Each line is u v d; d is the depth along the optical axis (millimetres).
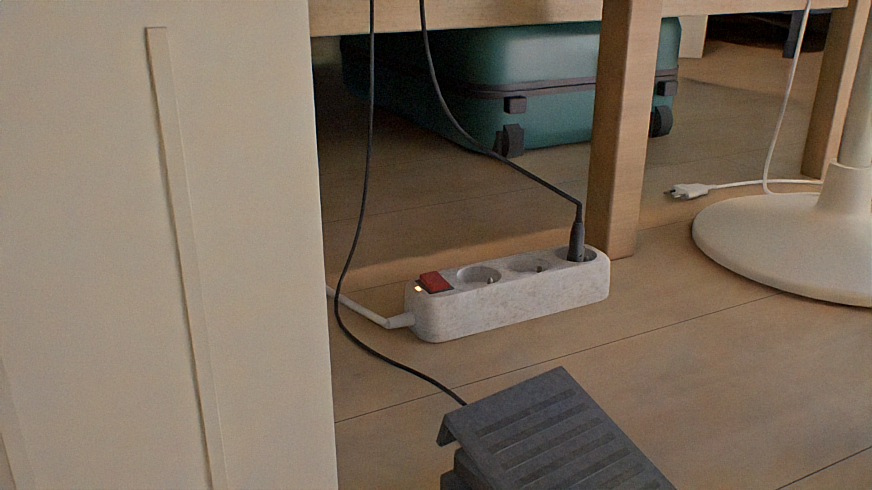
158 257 316
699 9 860
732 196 992
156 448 346
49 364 308
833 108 1021
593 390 564
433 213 925
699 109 1499
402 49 1288
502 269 669
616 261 790
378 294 714
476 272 677
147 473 348
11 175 277
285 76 318
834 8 994
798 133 1316
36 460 319
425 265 778
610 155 745
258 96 315
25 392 307
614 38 709
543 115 1145
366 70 1451
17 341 298
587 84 1161
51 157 282
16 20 262
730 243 785
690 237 855
